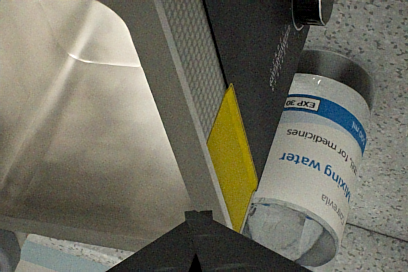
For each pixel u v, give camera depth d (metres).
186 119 0.344
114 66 0.501
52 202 0.453
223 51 0.375
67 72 0.502
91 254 0.703
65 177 0.461
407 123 0.615
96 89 0.493
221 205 0.385
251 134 0.423
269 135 0.451
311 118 0.548
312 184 0.525
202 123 0.365
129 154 0.461
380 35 0.559
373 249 0.718
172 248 0.114
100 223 0.439
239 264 0.106
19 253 0.570
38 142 0.477
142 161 0.457
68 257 0.728
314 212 0.517
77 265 0.724
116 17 0.470
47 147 0.475
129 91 0.487
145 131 0.468
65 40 0.498
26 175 0.466
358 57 0.580
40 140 0.478
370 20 0.552
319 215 0.518
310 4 0.461
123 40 0.483
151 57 0.321
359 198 0.700
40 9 0.480
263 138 0.442
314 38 0.579
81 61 0.507
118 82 0.493
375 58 0.576
